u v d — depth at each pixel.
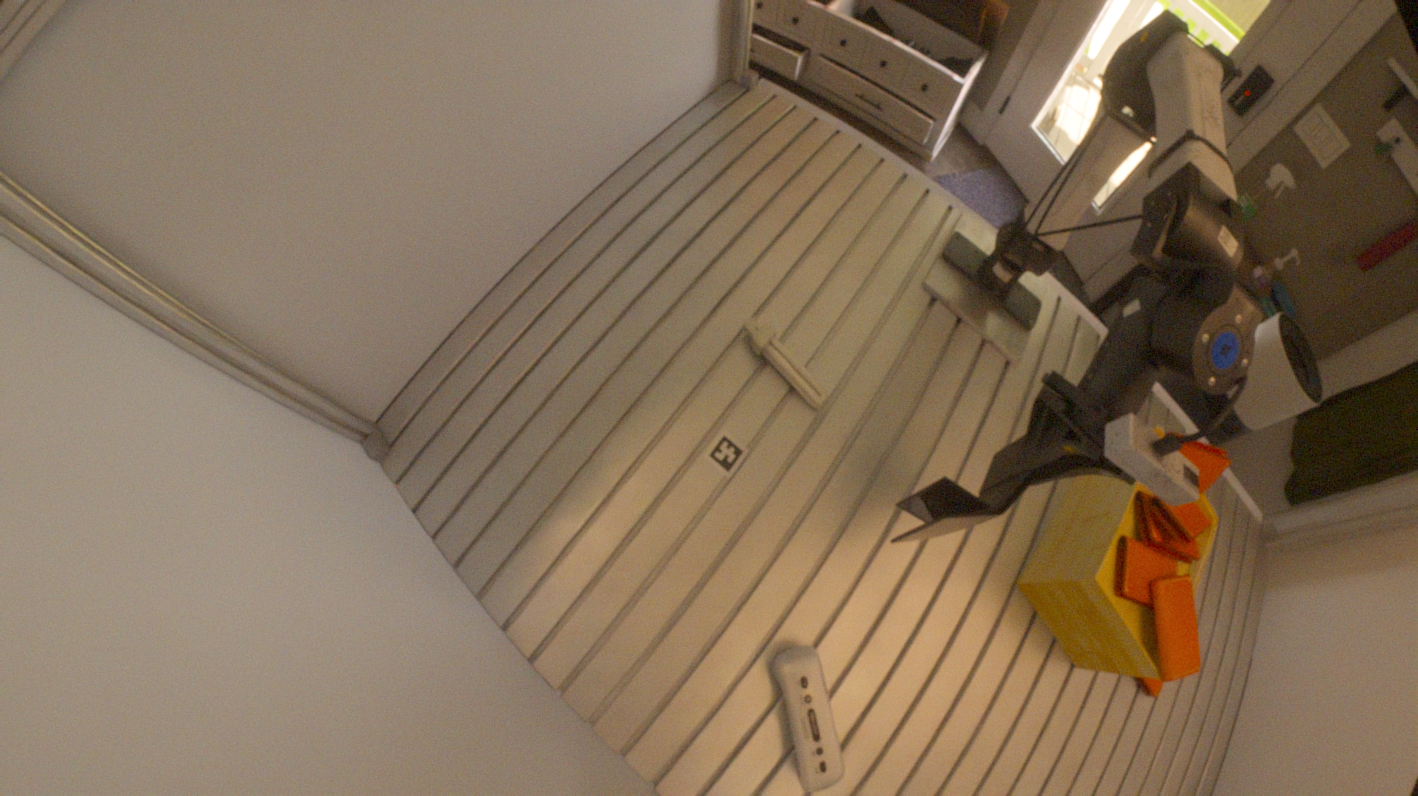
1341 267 0.536
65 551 0.100
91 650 0.091
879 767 0.450
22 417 0.100
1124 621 0.347
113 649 0.101
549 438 0.600
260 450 0.327
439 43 0.371
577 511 0.567
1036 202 0.483
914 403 0.608
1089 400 0.269
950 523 0.346
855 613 0.513
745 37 0.732
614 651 0.512
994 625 0.504
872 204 0.711
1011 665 0.478
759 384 0.612
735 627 0.516
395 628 0.333
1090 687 0.453
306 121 0.310
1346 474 0.499
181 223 0.254
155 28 0.157
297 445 0.402
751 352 0.628
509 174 0.571
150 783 0.083
